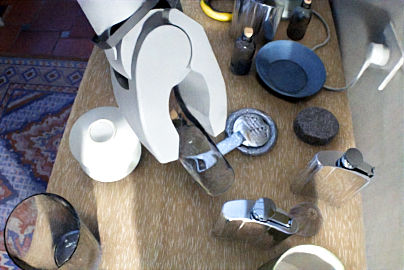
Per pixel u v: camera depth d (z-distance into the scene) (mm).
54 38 2004
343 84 632
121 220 491
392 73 478
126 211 498
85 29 2046
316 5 745
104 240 475
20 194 1514
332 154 427
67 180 516
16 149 1625
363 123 577
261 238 434
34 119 1713
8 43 1981
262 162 545
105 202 503
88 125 464
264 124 565
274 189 524
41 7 2149
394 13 482
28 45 1974
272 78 621
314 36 692
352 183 437
